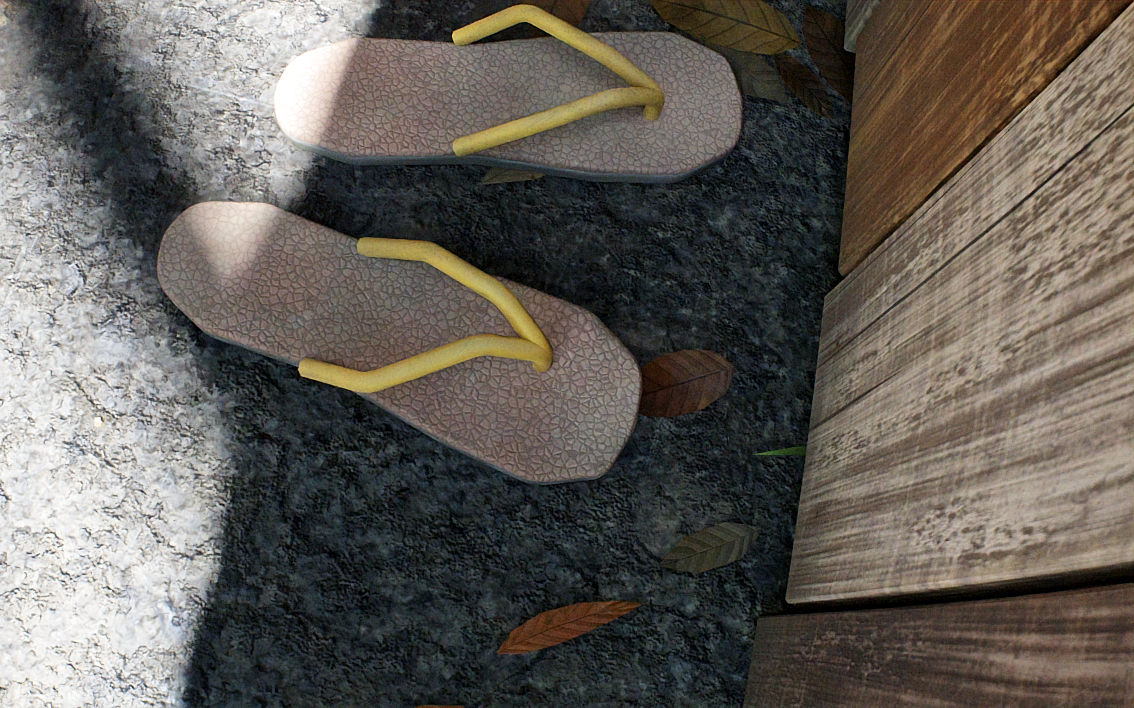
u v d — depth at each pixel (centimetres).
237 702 41.6
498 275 49.0
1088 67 25.2
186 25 51.1
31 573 42.0
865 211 43.2
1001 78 31.0
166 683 41.4
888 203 40.3
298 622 43.1
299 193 49.0
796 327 50.1
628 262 50.0
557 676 43.8
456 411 45.3
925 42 39.1
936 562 28.8
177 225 46.2
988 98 31.9
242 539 43.8
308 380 46.4
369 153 48.6
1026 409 25.5
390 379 42.2
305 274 46.3
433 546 44.8
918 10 40.6
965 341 30.4
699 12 54.8
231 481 44.5
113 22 50.7
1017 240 28.0
